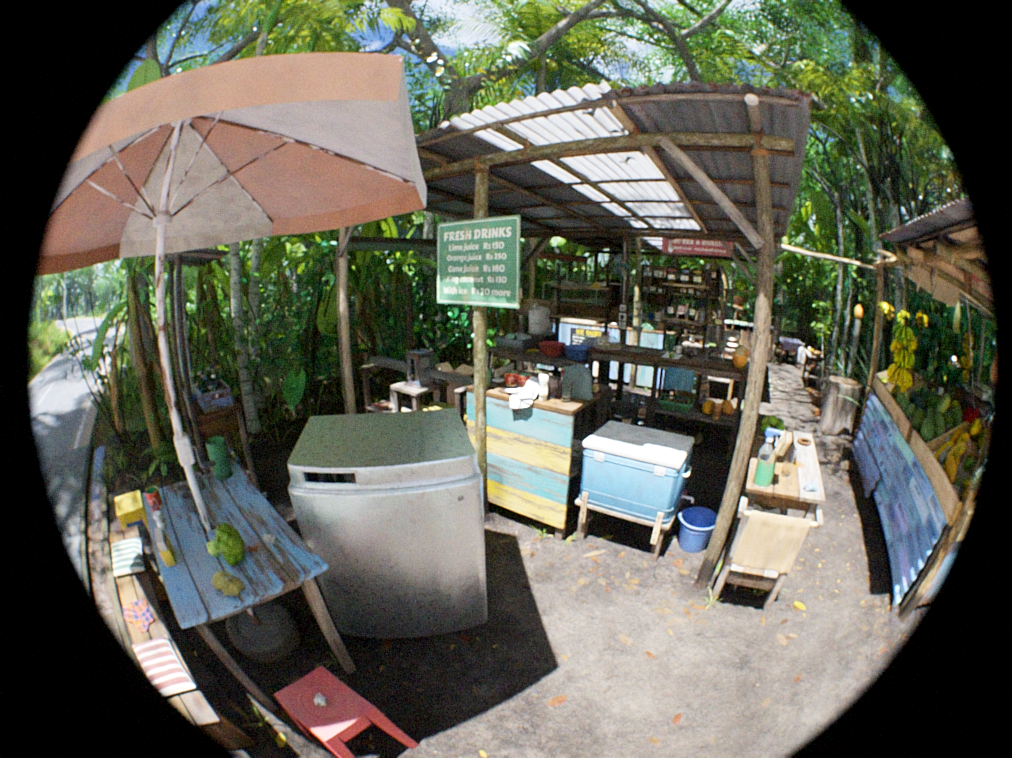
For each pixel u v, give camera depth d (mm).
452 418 1774
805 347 7459
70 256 703
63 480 1285
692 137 1439
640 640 1457
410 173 1238
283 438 3529
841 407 3447
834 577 1461
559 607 1745
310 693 725
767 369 6794
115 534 970
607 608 1712
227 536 926
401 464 1319
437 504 1356
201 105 292
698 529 2005
